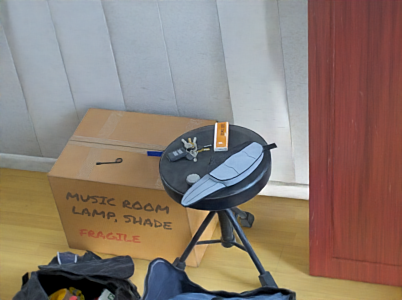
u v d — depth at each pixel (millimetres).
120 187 3408
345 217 3315
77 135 3629
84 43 3572
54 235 3775
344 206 3300
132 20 3443
